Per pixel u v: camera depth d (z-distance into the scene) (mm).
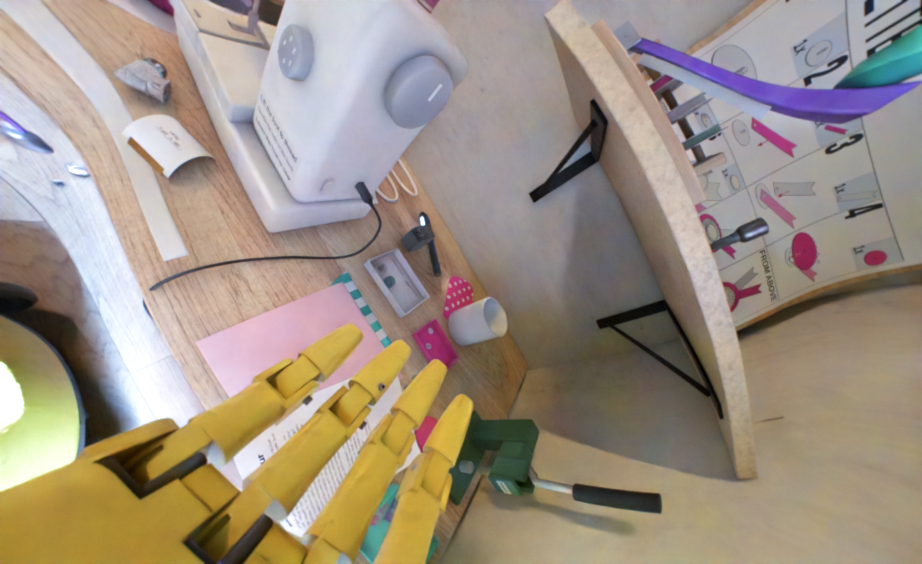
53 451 278
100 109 179
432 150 550
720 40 212
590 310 505
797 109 110
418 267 471
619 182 285
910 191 201
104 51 196
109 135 179
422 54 167
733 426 167
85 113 171
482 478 405
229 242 250
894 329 200
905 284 230
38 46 170
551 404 486
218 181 258
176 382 586
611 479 280
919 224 206
